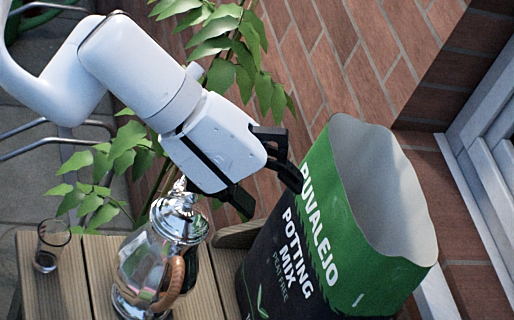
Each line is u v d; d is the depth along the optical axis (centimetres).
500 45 139.0
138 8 276.5
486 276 132.2
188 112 104.9
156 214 122.5
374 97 152.8
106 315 133.3
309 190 125.2
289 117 180.3
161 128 105.9
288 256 128.5
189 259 126.2
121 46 100.1
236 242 150.1
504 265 134.7
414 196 122.2
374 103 152.7
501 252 136.0
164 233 121.6
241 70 151.8
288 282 127.5
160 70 102.8
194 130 106.8
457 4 133.5
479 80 144.1
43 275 133.9
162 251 123.9
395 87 147.3
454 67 140.5
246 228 148.5
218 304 142.3
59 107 104.8
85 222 256.2
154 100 103.3
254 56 139.2
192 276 128.9
